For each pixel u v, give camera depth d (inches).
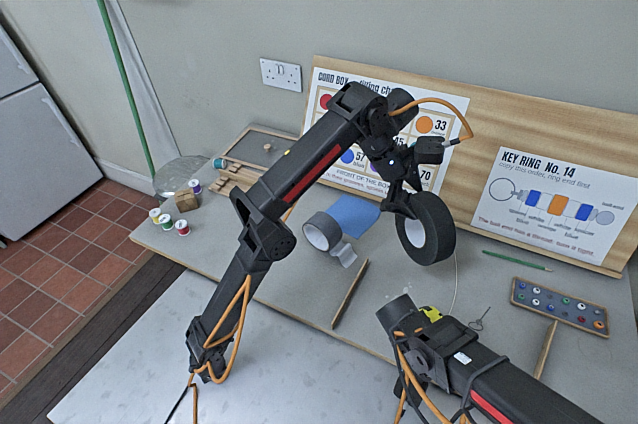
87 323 61.74
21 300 65.36
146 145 59.76
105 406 26.63
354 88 20.15
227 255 34.34
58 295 65.82
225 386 27.35
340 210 37.97
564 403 12.39
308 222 32.44
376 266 32.98
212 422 25.67
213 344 23.87
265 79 43.66
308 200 39.18
